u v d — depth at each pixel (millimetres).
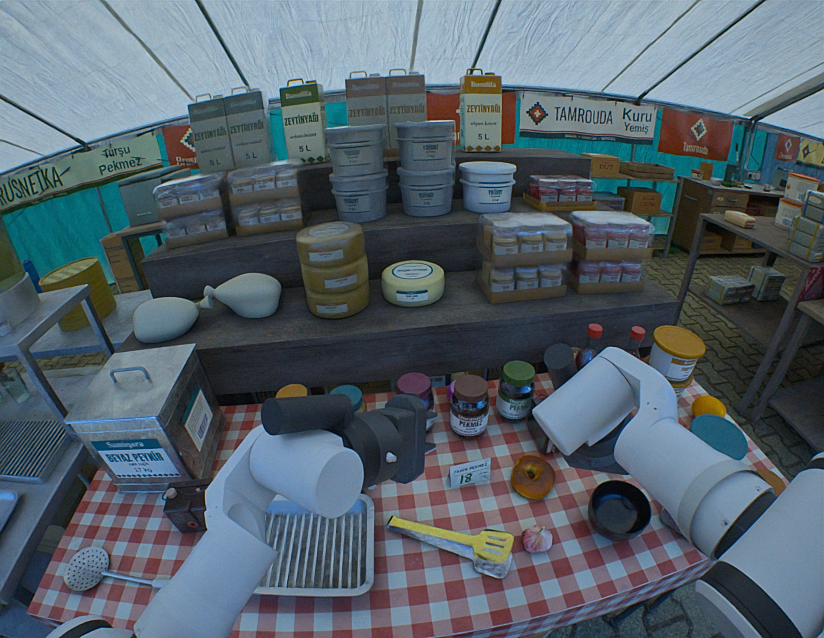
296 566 575
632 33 2269
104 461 643
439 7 2149
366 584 524
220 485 312
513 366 842
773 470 637
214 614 231
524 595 527
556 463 758
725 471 212
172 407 656
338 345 926
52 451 706
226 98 1186
